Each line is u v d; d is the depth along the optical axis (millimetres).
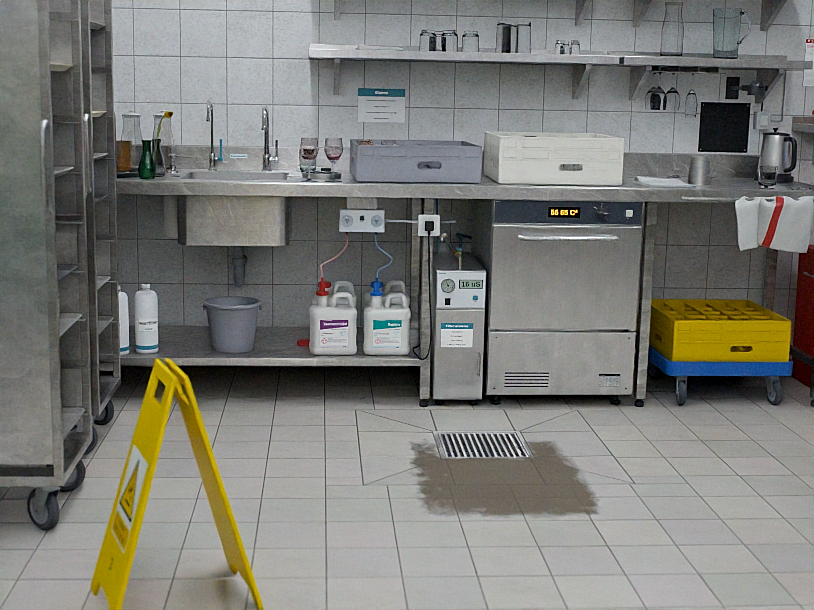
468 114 5157
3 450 3242
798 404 4851
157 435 2703
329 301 4925
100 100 4149
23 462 3252
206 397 4783
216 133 5099
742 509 3609
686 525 3467
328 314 4647
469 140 5179
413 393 4907
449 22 5077
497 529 3408
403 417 4554
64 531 3322
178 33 5009
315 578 3042
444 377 4674
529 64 5137
